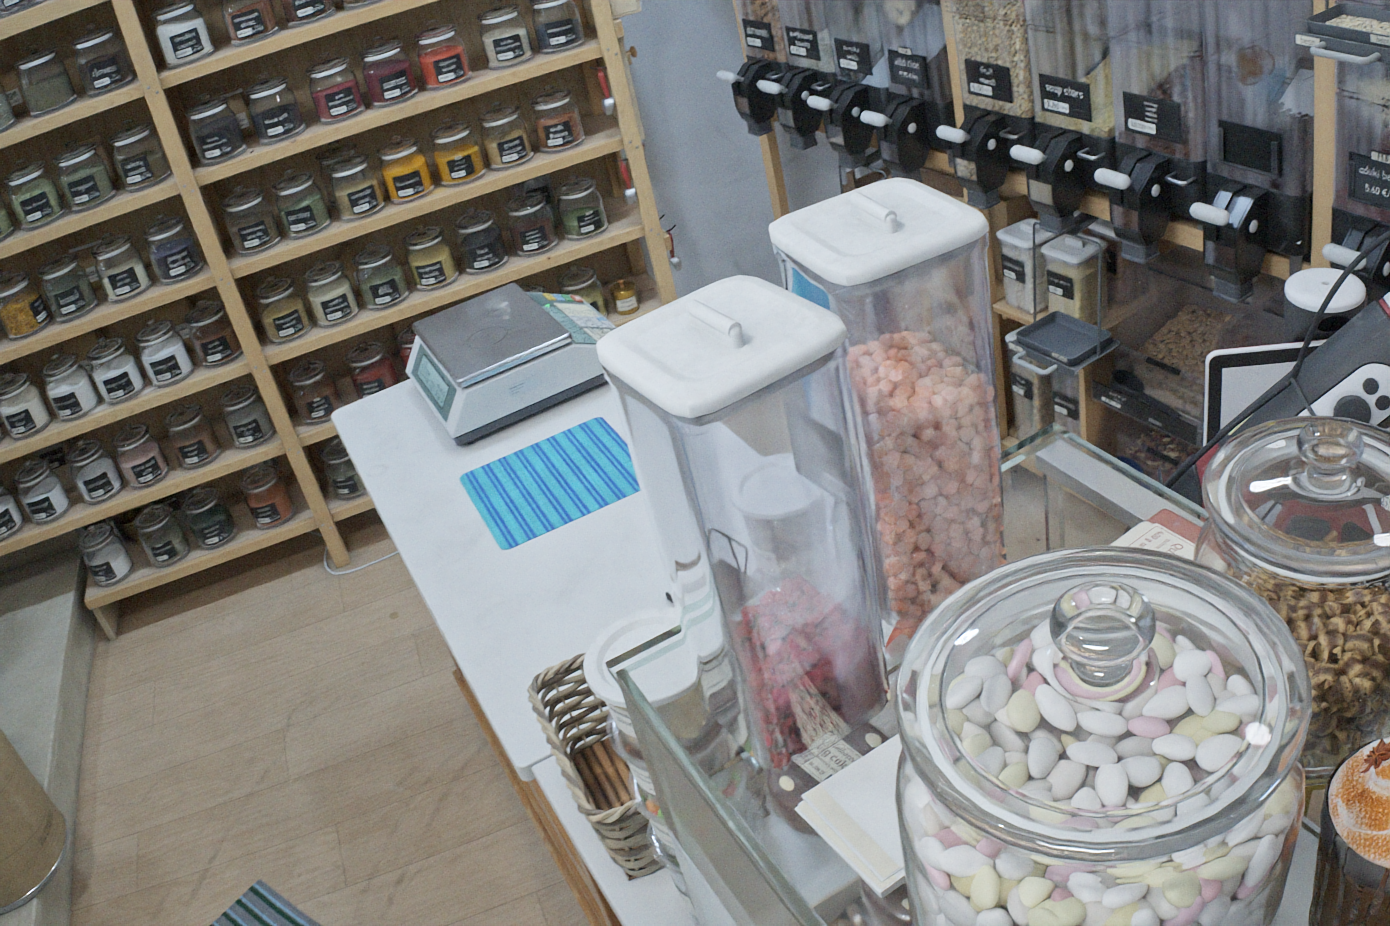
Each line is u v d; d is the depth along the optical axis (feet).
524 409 6.980
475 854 7.526
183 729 9.158
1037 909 1.423
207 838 8.018
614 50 9.857
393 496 6.602
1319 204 5.883
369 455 7.070
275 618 10.309
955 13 7.770
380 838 7.788
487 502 6.345
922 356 2.679
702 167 11.830
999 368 9.229
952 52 8.084
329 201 10.493
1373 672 1.950
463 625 5.466
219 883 7.609
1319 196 5.863
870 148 12.029
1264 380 3.594
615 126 10.591
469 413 6.804
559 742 4.109
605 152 10.266
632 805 3.777
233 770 8.633
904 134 8.447
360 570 10.727
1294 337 3.537
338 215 10.068
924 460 2.539
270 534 10.540
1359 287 3.422
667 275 10.840
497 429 7.031
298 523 10.612
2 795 6.779
